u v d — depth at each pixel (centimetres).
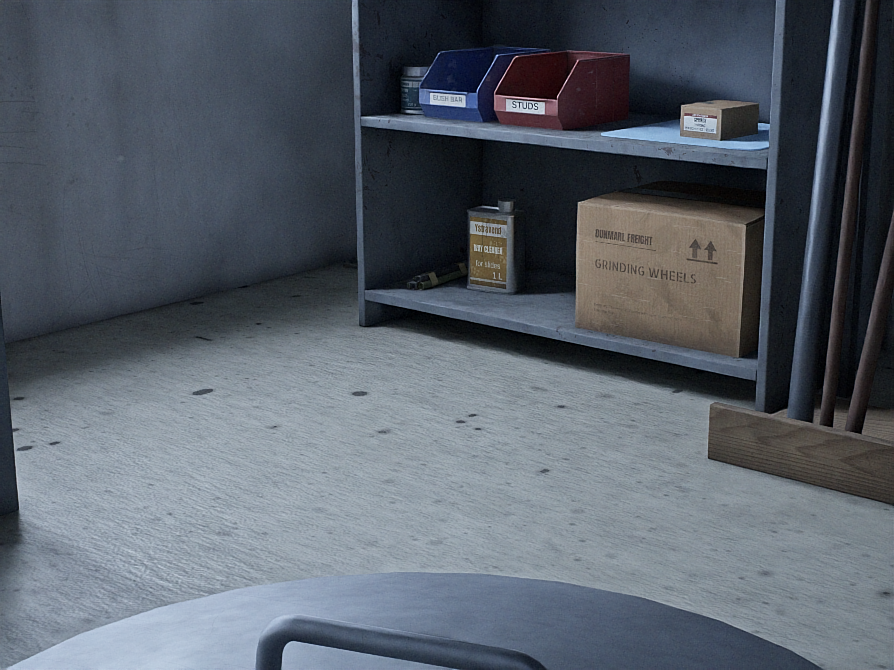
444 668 58.2
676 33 292.8
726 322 258.8
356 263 365.8
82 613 181.7
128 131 315.1
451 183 324.4
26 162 297.2
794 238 250.2
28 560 197.0
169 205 326.9
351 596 67.4
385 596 67.2
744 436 227.8
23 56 292.6
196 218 333.4
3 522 209.7
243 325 313.1
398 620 62.9
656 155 256.0
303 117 353.5
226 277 343.2
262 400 263.3
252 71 338.8
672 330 266.0
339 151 364.7
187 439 243.4
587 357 288.4
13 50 290.7
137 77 314.5
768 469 226.3
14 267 299.1
